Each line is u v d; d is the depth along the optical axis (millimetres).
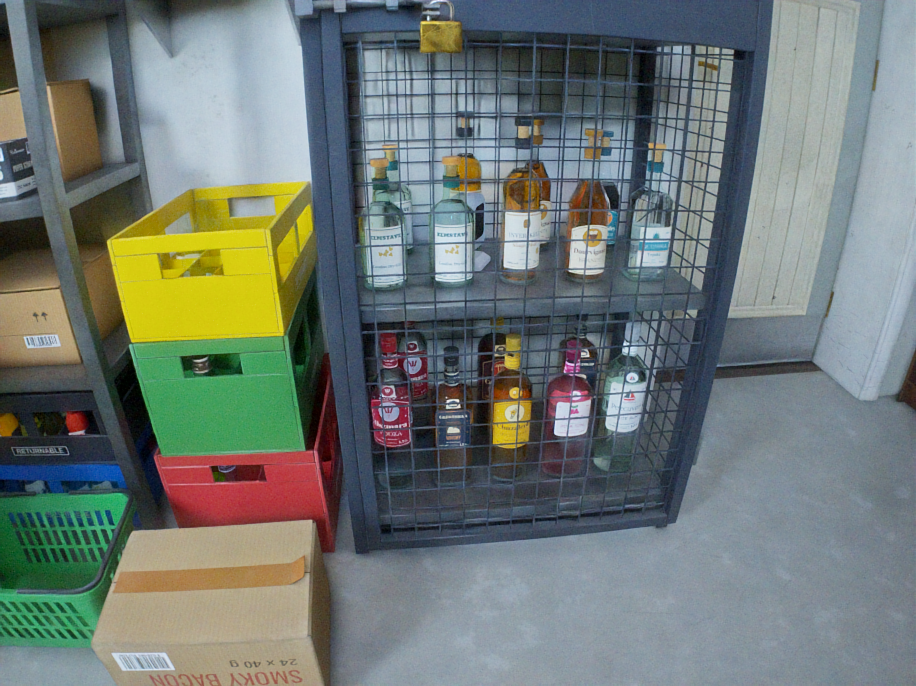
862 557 1117
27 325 999
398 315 971
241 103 1169
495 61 1180
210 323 937
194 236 867
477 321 1463
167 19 1056
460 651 987
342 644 998
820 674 875
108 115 1141
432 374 1522
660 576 1130
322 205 862
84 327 952
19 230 1230
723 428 1604
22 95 759
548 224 1222
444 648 994
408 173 1263
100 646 747
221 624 802
